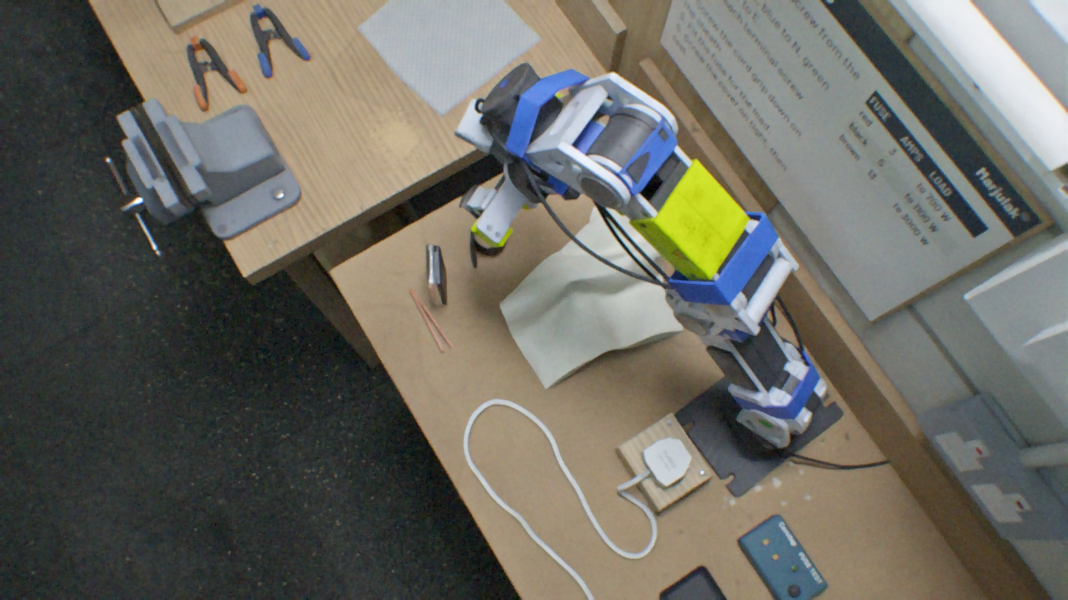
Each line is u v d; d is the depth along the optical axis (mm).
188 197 950
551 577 963
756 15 780
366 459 1881
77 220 2021
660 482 941
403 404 1916
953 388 832
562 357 1004
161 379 1920
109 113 2100
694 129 1011
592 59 1147
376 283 1054
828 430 1015
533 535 969
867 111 711
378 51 1143
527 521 979
